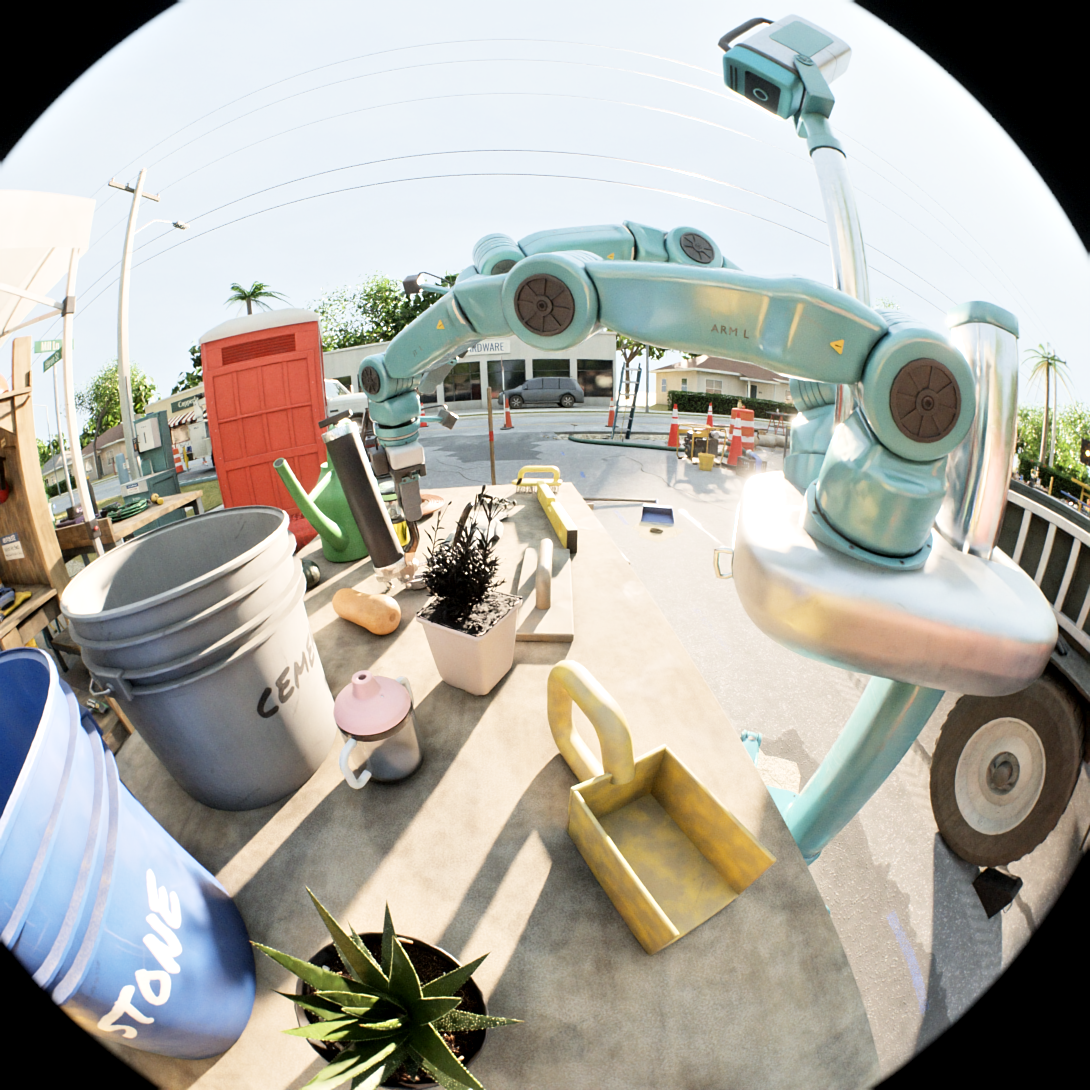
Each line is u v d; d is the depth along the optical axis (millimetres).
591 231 419
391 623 541
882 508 225
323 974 86
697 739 352
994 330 149
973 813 400
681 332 261
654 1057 82
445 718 405
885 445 206
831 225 260
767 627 319
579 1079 74
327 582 718
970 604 179
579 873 236
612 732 257
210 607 217
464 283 327
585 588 667
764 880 195
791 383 529
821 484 294
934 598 202
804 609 276
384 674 473
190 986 61
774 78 146
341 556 792
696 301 237
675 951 161
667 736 362
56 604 744
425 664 493
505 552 823
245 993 96
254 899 184
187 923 98
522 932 192
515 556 802
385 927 128
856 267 262
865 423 240
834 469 269
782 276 199
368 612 526
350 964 105
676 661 473
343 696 300
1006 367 154
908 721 344
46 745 67
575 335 302
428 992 103
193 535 363
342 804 293
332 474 748
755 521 377
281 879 209
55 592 723
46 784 56
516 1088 70
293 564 336
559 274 269
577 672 306
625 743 255
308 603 643
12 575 765
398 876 233
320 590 688
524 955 174
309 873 221
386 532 630
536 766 342
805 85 126
